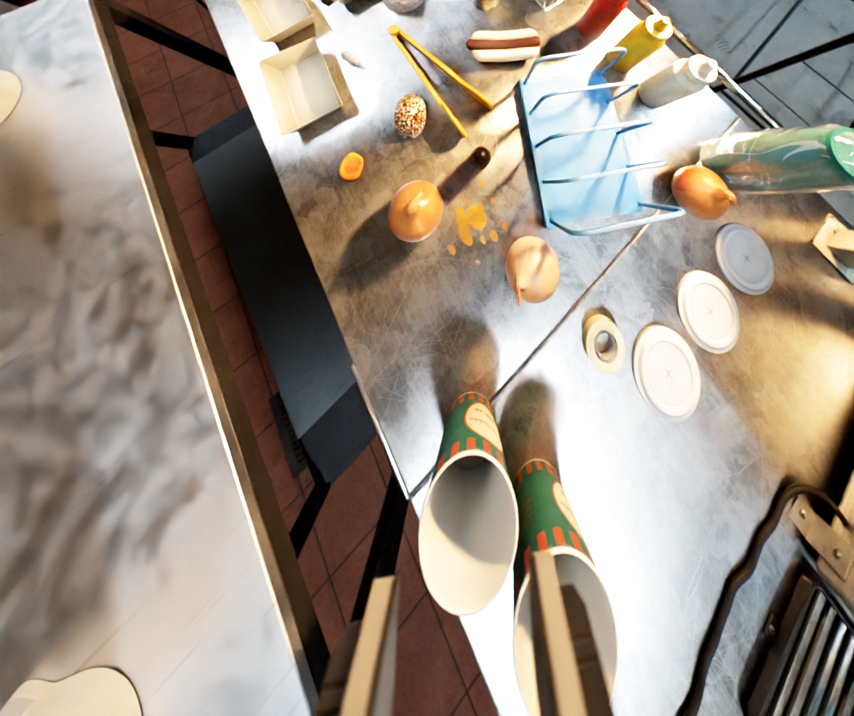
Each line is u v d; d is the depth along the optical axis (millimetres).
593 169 515
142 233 465
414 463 366
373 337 413
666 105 596
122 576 331
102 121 530
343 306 425
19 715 288
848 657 319
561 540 279
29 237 453
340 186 491
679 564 348
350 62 570
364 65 585
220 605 328
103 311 424
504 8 669
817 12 1913
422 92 570
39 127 519
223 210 1008
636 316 445
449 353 412
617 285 460
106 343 410
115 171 499
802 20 1875
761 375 427
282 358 863
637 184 511
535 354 419
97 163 502
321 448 858
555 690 63
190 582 333
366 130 532
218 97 1404
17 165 492
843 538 346
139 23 745
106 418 380
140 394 392
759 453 392
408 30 626
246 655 316
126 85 587
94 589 327
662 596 337
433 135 537
